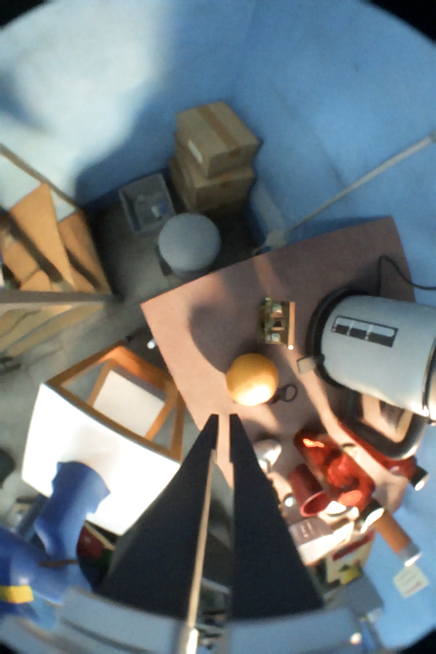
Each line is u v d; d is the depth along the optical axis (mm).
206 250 809
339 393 364
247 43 249
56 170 599
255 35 201
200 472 73
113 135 577
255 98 453
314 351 327
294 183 594
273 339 264
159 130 653
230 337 335
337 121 287
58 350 1201
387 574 472
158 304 321
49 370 1216
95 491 449
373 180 314
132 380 958
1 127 243
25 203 615
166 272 1135
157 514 52
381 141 228
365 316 237
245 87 443
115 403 940
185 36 208
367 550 762
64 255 671
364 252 327
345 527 417
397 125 169
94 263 1019
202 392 346
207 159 580
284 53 214
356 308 261
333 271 329
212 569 832
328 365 303
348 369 257
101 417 497
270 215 874
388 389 191
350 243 323
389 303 220
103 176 808
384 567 528
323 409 367
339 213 481
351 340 247
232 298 326
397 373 174
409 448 161
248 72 369
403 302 207
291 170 566
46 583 143
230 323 332
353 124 257
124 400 941
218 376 343
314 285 331
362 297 276
